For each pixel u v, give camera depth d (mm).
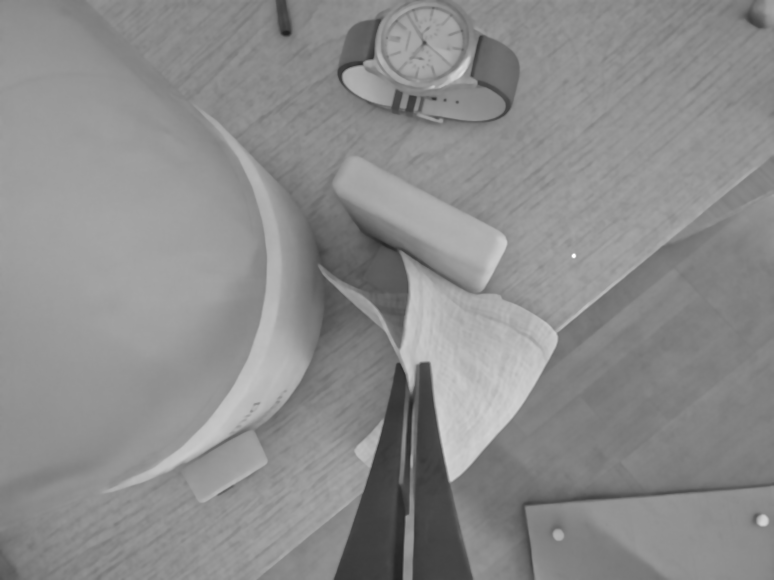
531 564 954
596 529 936
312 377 274
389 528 129
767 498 908
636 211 263
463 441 219
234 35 303
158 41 308
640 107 269
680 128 265
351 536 129
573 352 988
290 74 295
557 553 939
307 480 268
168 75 305
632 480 949
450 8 229
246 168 202
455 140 279
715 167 261
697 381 955
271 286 195
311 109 291
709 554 909
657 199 263
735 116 263
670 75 269
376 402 268
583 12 279
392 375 269
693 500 922
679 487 938
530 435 980
